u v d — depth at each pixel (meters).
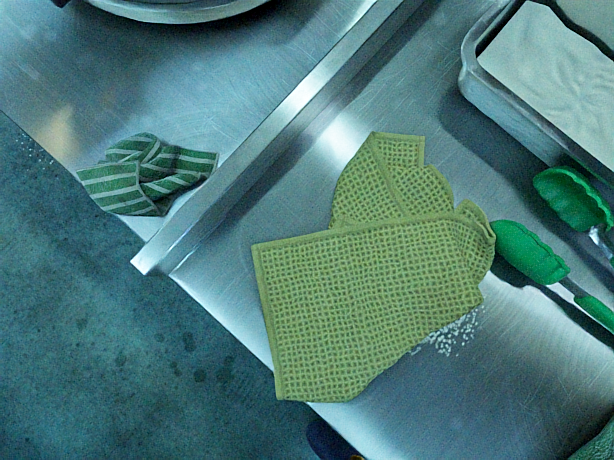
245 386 1.191
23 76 0.455
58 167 1.248
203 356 1.197
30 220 1.226
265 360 0.379
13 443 1.153
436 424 0.378
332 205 0.390
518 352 0.388
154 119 0.454
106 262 1.219
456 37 0.424
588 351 0.391
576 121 0.389
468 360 0.386
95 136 0.450
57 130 0.449
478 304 0.362
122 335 1.196
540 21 0.398
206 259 0.389
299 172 0.402
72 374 1.179
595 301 0.360
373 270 0.379
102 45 0.462
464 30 0.425
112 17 0.467
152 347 1.195
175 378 1.187
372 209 0.394
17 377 1.173
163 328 1.202
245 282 0.387
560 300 0.396
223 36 0.469
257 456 1.170
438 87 0.417
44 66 0.457
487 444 0.378
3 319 1.191
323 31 0.473
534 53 0.395
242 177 0.346
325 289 0.379
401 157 0.404
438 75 0.419
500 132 0.414
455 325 0.390
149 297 1.211
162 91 0.458
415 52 0.421
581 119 0.389
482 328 0.390
